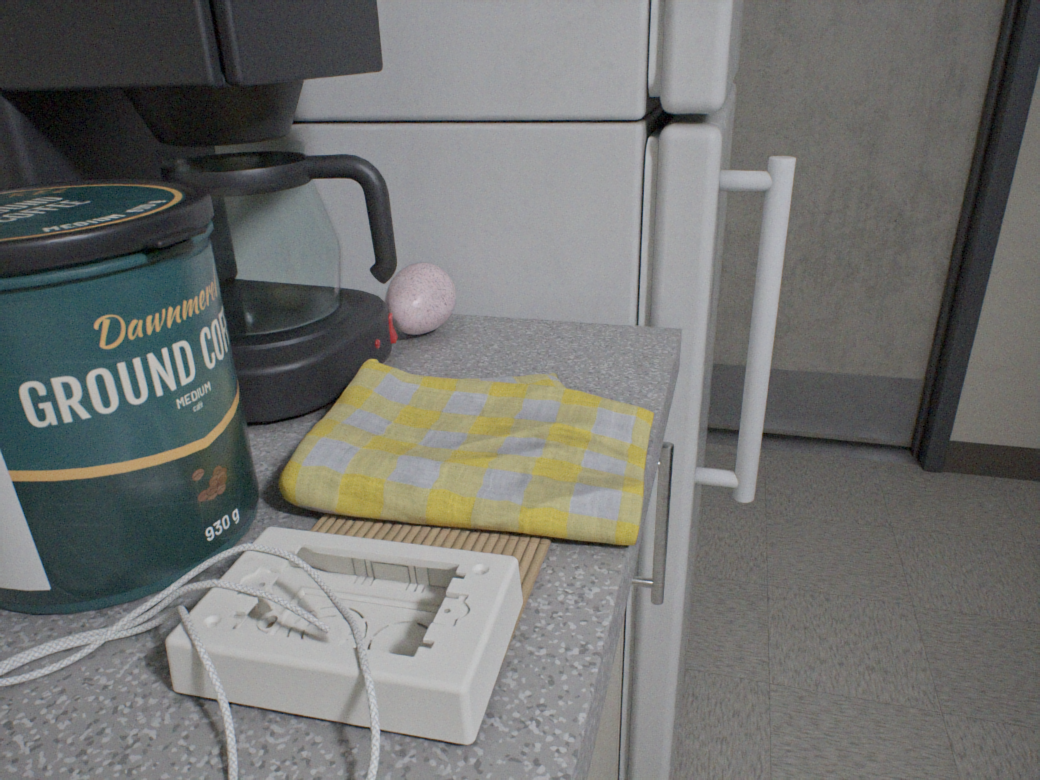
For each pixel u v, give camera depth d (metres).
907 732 1.384
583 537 0.387
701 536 1.939
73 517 0.337
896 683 1.487
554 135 0.656
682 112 0.627
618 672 0.825
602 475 0.422
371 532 0.406
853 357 2.224
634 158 0.647
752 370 0.734
